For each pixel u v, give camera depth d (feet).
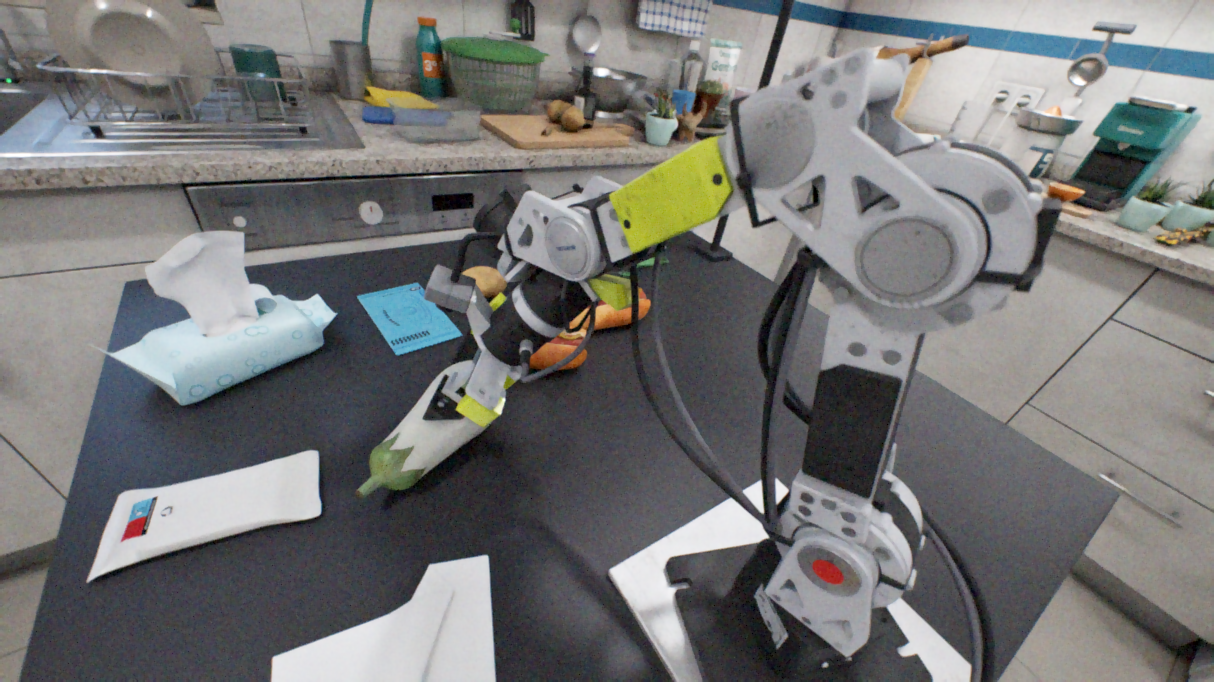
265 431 1.542
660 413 1.175
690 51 4.943
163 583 1.143
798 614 1.022
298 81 2.733
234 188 2.525
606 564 1.329
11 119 2.910
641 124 4.322
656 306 1.146
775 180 0.672
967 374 4.666
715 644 1.142
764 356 0.962
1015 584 1.449
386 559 1.260
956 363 4.728
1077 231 3.660
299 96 3.689
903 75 0.711
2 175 2.015
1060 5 4.794
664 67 5.577
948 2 5.559
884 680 1.127
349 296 2.226
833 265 0.673
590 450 1.658
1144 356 3.598
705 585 1.258
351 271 2.408
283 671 1.033
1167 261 3.306
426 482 1.467
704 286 2.791
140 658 1.020
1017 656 3.785
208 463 1.421
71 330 2.558
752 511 1.006
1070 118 4.449
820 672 1.122
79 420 2.835
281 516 1.278
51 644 1.019
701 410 1.904
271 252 2.812
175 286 1.487
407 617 1.125
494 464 1.556
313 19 3.707
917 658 1.178
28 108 2.922
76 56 2.401
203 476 1.384
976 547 1.541
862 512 0.819
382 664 1.047
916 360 0.807
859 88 0.568
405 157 2.825
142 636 1.052
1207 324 3.300
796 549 0.947
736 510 1.500
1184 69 4.236
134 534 1.188
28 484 2.893
